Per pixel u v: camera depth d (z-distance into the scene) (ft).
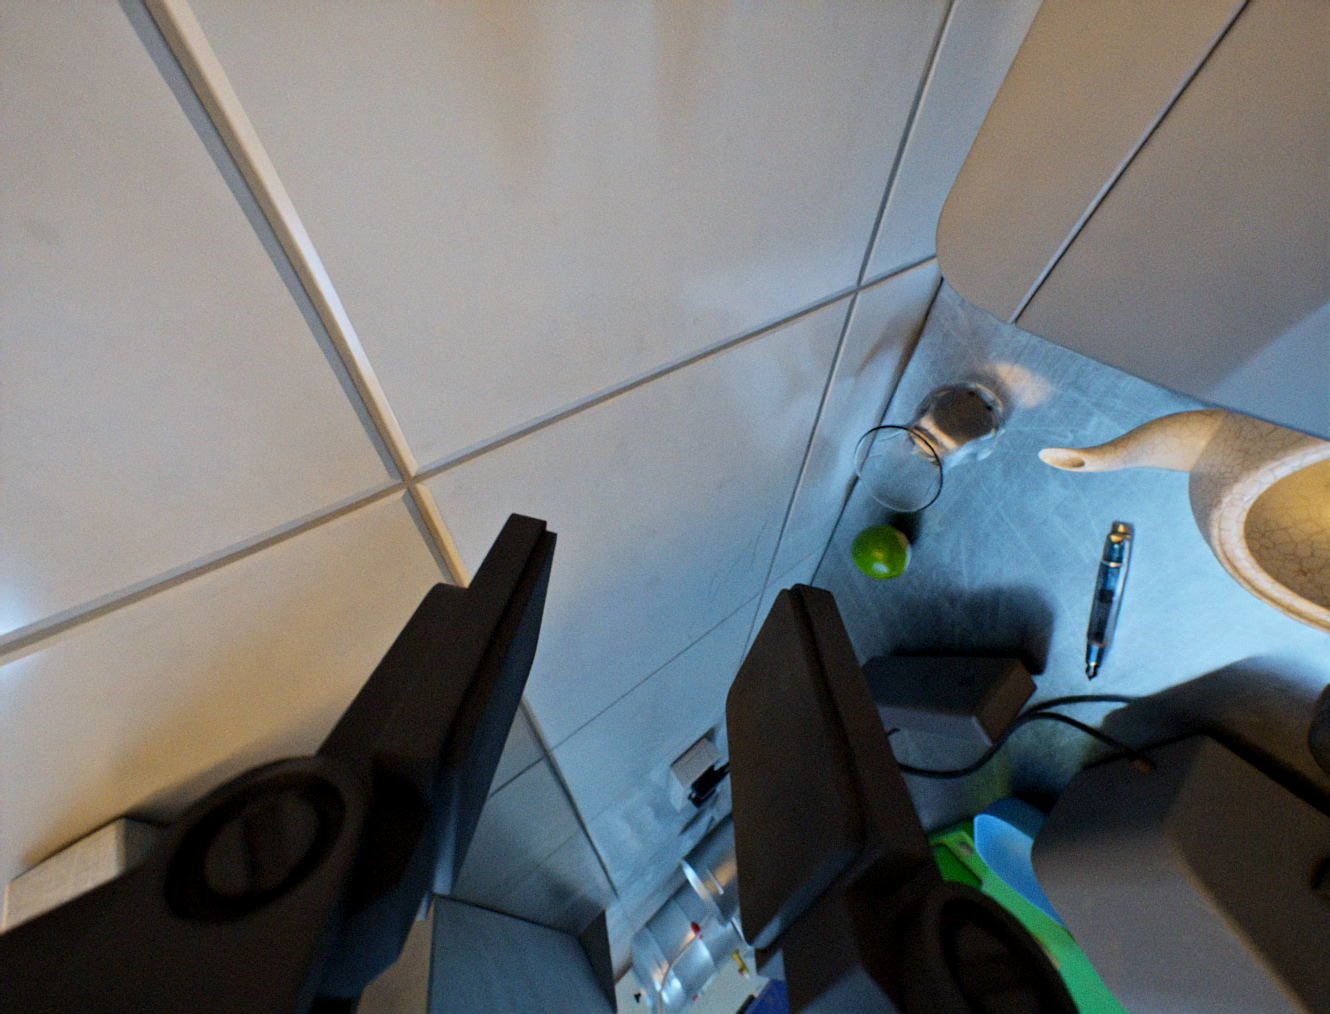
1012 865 1.645
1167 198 0.273
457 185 0.407
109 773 0.532
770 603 1.771
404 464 0.527
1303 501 0.808
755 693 0.255
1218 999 0.911
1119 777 1.188
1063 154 0.295
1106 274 0.303
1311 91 0.231
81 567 0.406
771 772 0.213
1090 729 1.215
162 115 0.300
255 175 0.335
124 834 0.555
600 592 0.954
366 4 0.323
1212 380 0.290
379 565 0.585
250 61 0.308
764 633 0.264
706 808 4.684
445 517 0.605
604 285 0.553
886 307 1.005
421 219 0.406
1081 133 0.286
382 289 0.417
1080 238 0.305
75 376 0.341
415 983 0.654
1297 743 0.984
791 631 0.230
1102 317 0.313
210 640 0.509
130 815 0.580
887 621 1.706
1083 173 0.292
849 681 0.199
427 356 0.475
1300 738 0.977
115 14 0.275
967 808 1.825
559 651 0.990
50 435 0.351
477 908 1.670
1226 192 0.259
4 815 0.493
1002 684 1.283
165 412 0.378
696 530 1.056
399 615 0.654
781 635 0.241
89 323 0.330
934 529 1.385
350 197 0.370
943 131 0.780
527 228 0.463
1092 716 1.272
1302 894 0.900
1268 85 0.238
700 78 0.484
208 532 0.446
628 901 5.281
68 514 0.381
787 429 1.046
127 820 0.567
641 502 0.859
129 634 0.458
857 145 0.675
